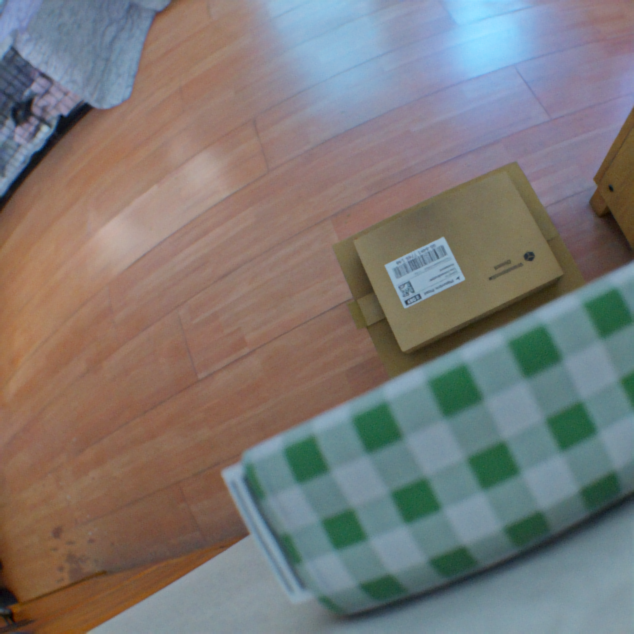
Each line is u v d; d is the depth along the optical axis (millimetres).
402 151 978
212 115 1010
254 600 254
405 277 669
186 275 944
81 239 968
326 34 1041
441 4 1056
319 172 974
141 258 953
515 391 178
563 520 178
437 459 176
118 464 875
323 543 170
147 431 889
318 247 948
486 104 995
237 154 988
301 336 921
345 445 175
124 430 888
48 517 838
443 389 179
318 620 189
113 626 233
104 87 1000
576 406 179
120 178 992
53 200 995
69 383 905
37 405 894
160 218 968
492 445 178
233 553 497
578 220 951
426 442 176
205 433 890
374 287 668
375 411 178
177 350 918
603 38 1030
